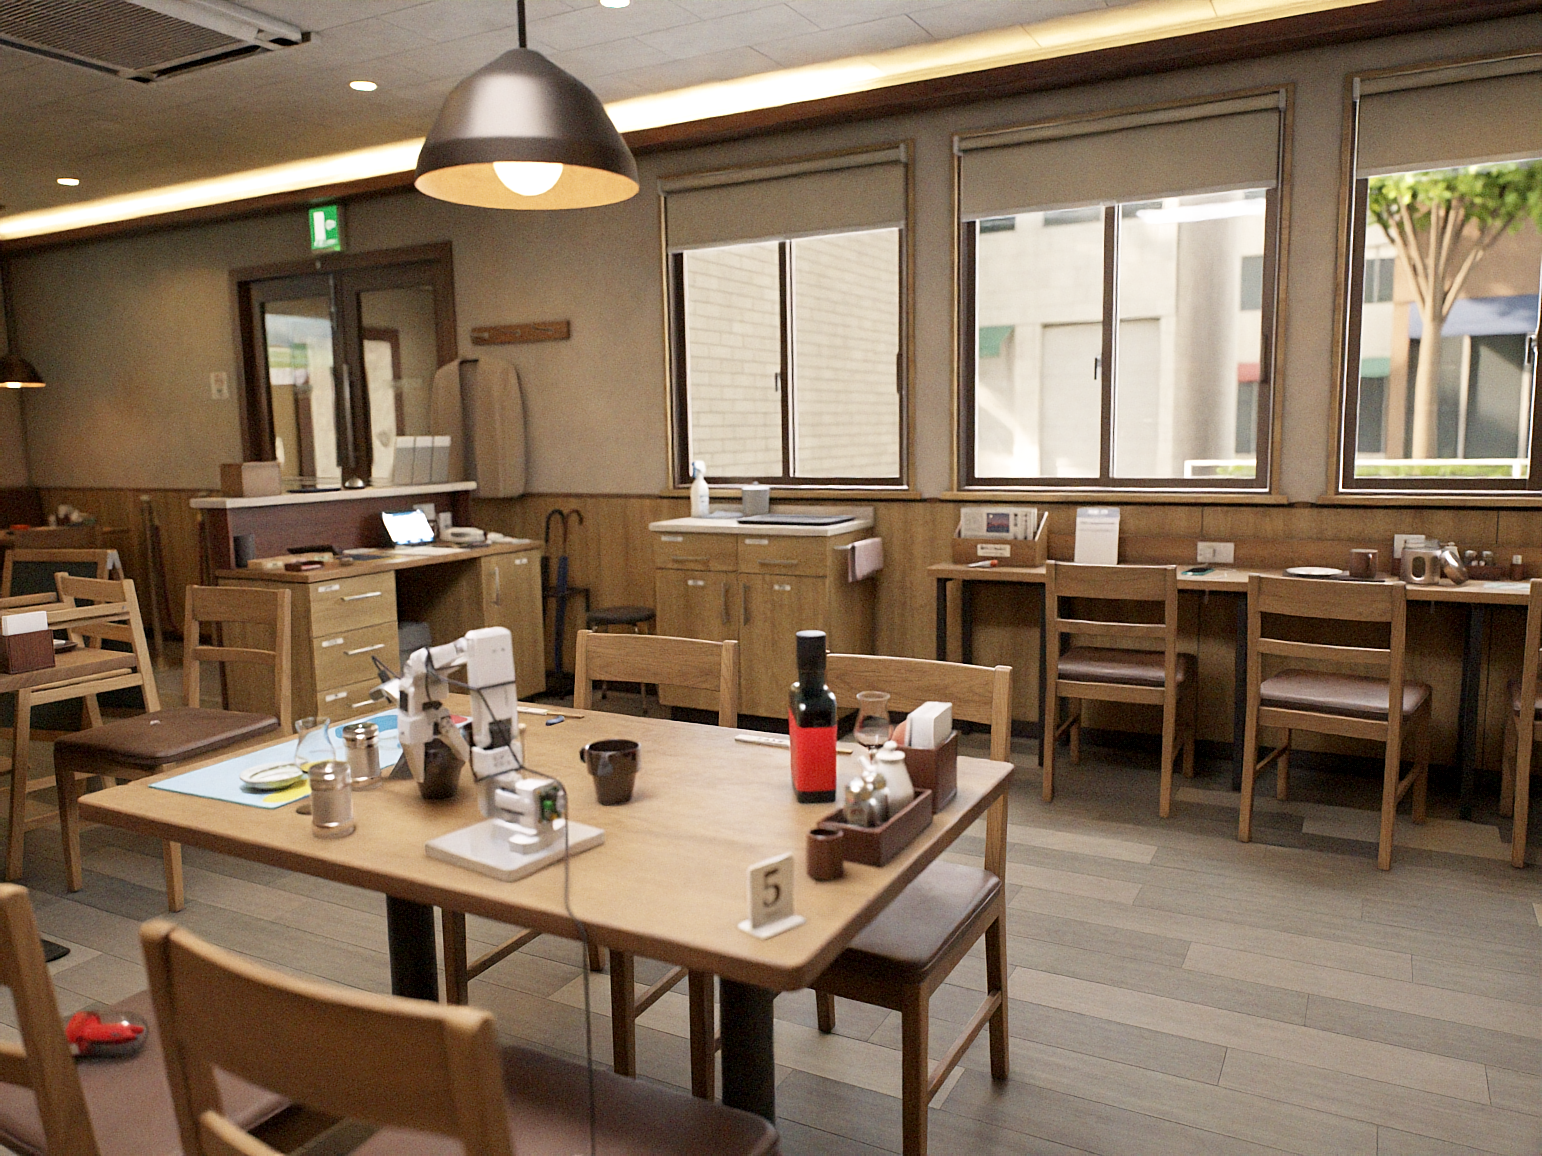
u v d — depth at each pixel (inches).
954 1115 81.00
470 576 190.49
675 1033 92.76
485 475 216.58
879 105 170.54
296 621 160.90
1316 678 137.45
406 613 198.73
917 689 85.63
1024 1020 93.71
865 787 54.03
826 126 181.21
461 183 66.37
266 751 74.52
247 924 115.23
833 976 70.40
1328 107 147.85
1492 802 144.18
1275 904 115.15
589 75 172.10
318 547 174.74
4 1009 98.88
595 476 211.51
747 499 190.14
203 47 152.63
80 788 155.40
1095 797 149.13
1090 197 163.16
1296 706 129.76
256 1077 37.95
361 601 167.06
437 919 115.53
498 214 214.74
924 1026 68.17
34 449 296.98
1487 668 147.15
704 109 190.84
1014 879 122.78
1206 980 99.80
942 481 179.31
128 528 269.92
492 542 198.72
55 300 284.59
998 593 177.21
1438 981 98.82
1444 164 142.16
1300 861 126.21
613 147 59.85
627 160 61.06
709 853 55.25
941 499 180.10
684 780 66.86
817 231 183.60
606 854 55.39
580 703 99.73
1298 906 114.57
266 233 245.41
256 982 37.29
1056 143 164.53
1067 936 108.90
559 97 58.63
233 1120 53.02
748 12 147.41
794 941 45.59
